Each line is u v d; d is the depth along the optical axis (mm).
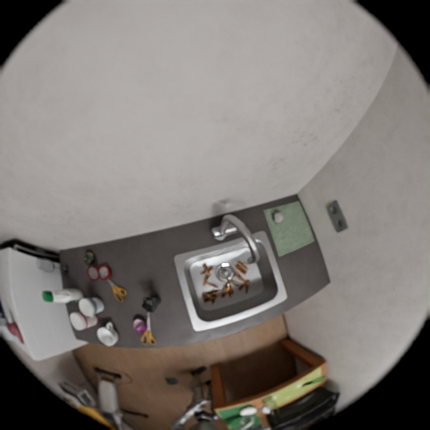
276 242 742
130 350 997
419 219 135
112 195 387
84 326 383
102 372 672
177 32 110
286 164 509
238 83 208
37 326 193
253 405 309
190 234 752
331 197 603
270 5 69
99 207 415
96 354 848
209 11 85
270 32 118
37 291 336
